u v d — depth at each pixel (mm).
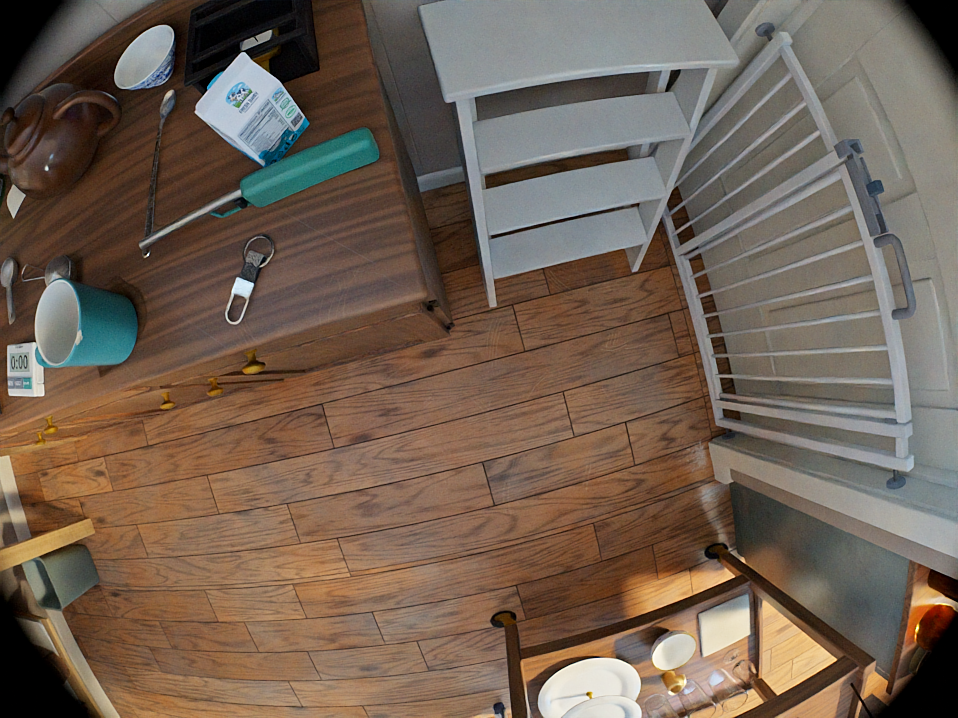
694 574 1251
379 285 403
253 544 1255
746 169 928
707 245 1083
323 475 1266
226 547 1254
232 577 1249
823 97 601
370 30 594
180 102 413
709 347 1231
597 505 1262
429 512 1262
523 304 1286
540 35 560
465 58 558
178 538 1254
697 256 1293
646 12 563
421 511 1262
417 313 616
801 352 799
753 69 657
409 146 1030
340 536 1258
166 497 1260
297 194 407
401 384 1277
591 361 1280
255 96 323
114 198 408
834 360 788
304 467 1267
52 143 319
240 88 315
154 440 1268
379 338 848
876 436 673
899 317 506
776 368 1035
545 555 1256
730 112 896
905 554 487
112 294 370
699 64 564
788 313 927
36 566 1035
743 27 595
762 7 532
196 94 413
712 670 972
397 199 406
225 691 1225
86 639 1225
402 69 723
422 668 1238
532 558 1255
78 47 351
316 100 411
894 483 546
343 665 1237
